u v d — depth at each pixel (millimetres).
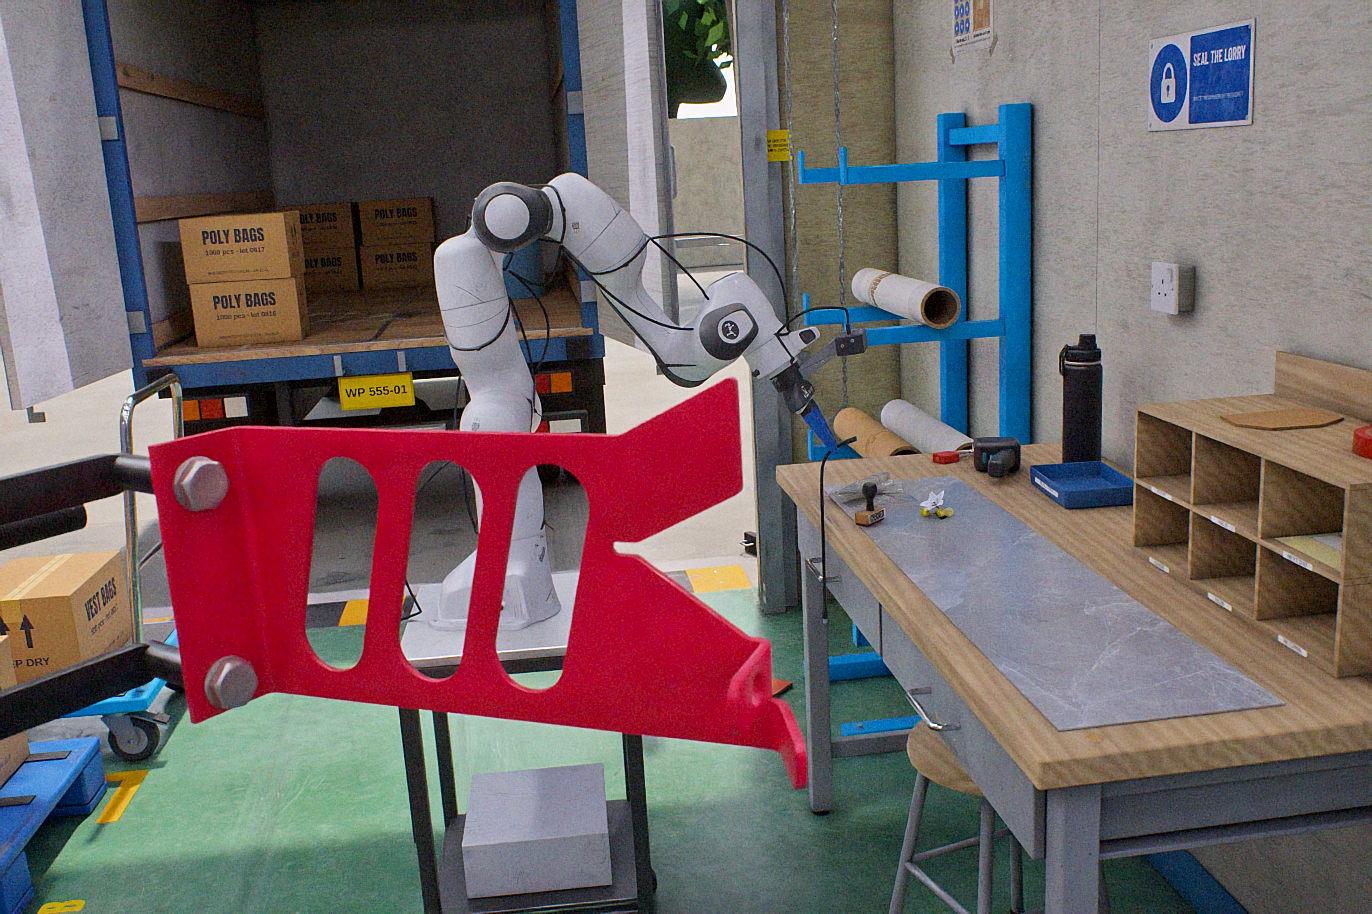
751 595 4239
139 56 4984
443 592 2106
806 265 3903
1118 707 1422
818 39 3761
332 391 8559
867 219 3896
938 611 1764
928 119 3531
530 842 2118
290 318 4989
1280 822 1480
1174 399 2294
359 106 7453
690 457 883
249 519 1034
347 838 2796
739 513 5246
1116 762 1328
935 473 2528
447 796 2400
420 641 2044
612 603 932
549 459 923
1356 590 1448
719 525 5087
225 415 4831
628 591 925
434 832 2803
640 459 897
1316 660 1507
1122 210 2432
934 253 3578
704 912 2444
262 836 2823
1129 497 2222
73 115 4290
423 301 6384
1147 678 1495
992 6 2993
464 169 7607
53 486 1001
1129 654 1569
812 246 3892
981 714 1486
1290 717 1377
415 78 7459
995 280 3128
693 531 5023
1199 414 1823
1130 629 1650
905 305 2922
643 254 2055
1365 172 1716
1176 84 2185
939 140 3249
